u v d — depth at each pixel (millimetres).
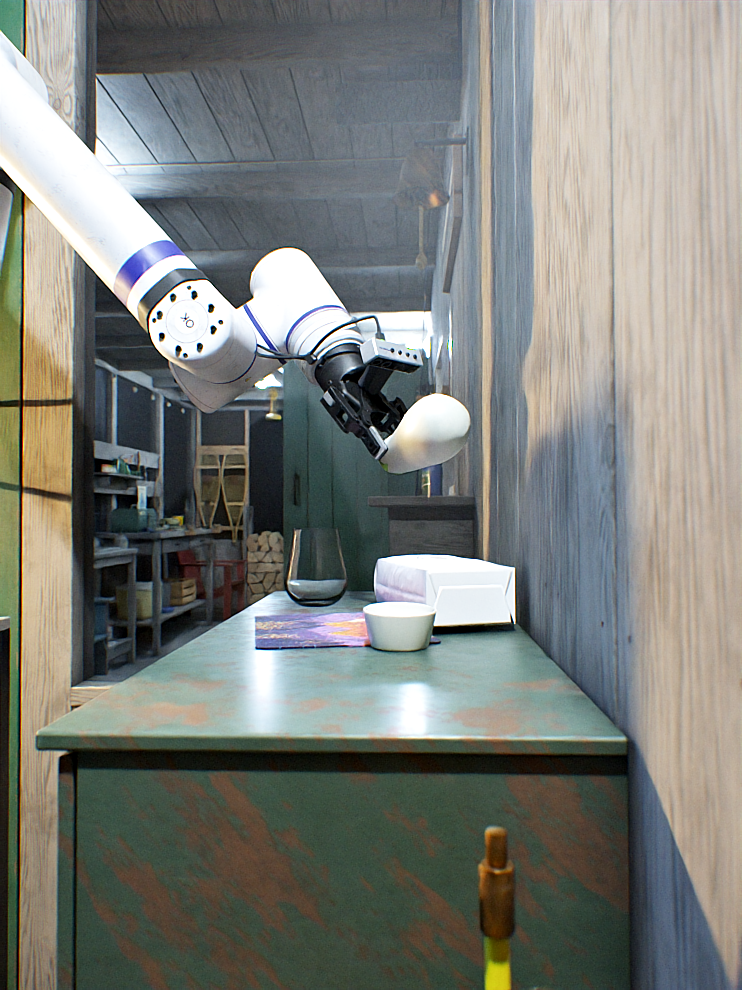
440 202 1654
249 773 447
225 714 486
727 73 304
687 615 351
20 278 1333
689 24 344
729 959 306
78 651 1339
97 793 451
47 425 1325
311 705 508
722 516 311
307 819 445
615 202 469
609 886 435
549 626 695
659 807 392
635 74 426
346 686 563
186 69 1996
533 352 777
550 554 688
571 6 588
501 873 336
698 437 336
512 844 439
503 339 1027
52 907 1304
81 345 1358
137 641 6222
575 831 437
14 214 1337
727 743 307
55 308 1329
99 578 5668
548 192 694
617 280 465
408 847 442
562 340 630
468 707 501
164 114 2393
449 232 1960
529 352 803
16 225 1336
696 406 338
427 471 1954
